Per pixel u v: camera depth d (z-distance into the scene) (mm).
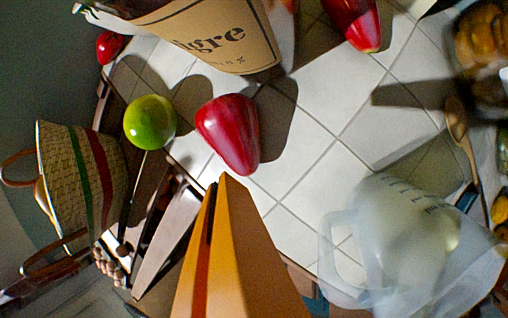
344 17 107
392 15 116
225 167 202
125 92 235
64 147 144
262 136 184
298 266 200
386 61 134
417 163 141
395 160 149
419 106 131
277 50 102
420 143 137
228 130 134
